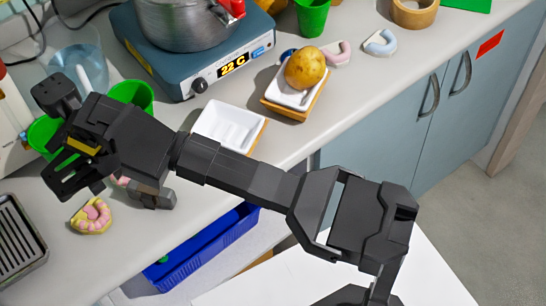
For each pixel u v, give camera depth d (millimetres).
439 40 1283
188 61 1166
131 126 660
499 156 2020
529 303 1874
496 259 1956
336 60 1231
